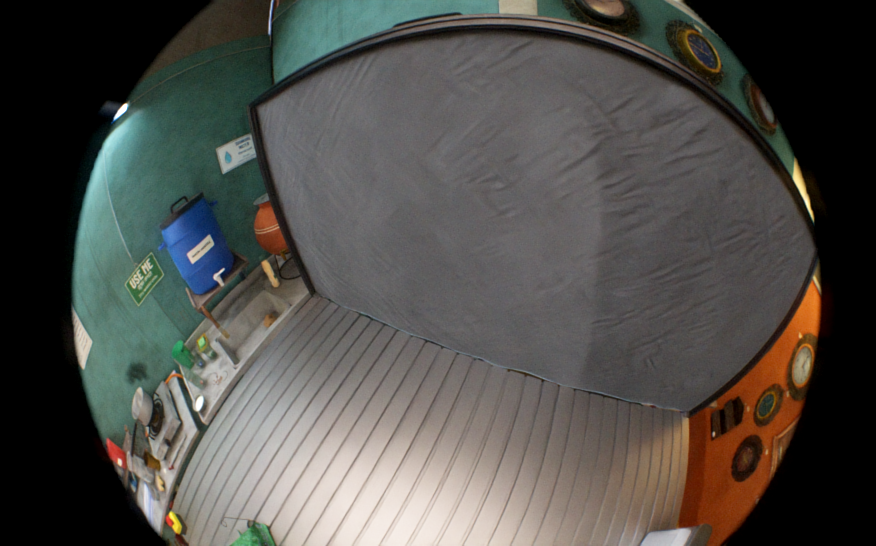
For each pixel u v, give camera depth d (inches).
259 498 12.21
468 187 13.69
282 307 40.28
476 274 18.23
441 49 8.04
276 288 40.76
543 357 21.82
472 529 13.19
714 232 7.17
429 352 27.04
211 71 10.90
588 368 19.77
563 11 8.93
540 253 14.62
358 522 13.14
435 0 12.27
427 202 15.77
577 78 6.75
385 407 22.14
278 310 43.16
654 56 3.16
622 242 11.53
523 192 12.57
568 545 10.34
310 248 26.40
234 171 29.90
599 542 9.50
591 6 6.08
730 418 18.63
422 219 16.92
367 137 13.65
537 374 24.10
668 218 8.84
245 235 38.27
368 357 26.43
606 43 4.30
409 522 13.70
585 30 4.17
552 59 6.57
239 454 15.22
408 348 27.43
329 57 8.72
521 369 24.76
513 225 14.32
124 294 10.51
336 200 19.12
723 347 10.26
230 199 31.66
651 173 8.09
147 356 16.21
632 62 4.49
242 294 39.64
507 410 21.76
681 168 6.68
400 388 24.21
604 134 8.19
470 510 14.63
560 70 6.84
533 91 8.33
